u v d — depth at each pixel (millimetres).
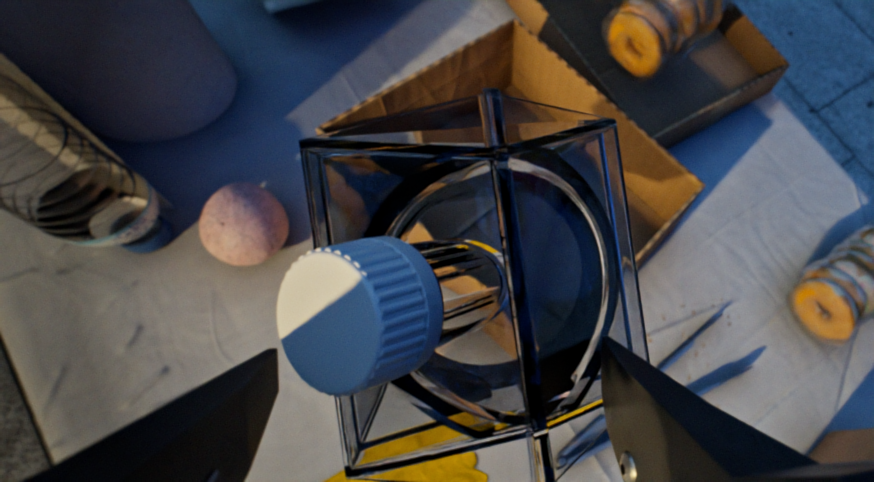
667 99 667
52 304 392
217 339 413
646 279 550
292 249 460
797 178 683
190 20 434
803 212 659
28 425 892
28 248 403
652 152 513
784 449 83
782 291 595
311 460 396
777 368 548
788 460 80
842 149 1831
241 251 407
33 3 332
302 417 406
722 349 540
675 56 708
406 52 590
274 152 494
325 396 417
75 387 374
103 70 389
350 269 90
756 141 691
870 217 690
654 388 99
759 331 562
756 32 711
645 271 554
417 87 468
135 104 425
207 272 432
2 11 330
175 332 407
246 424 86
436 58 599
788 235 635
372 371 90
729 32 749
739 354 543
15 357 376
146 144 463
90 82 394
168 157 464
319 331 94
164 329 406
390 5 613
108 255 417
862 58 2116
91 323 394
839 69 2037
